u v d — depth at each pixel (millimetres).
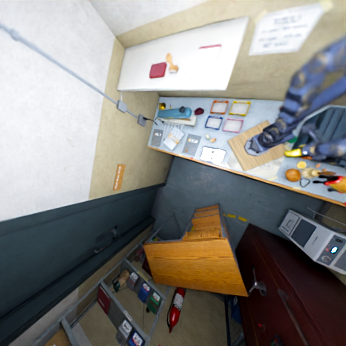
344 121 453
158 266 1090
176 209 2044
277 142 491
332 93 280
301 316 521
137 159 1136
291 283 648
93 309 1185
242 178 1525
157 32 502
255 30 389
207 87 437
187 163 1897
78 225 923
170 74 505
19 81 369
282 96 641
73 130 573
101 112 668
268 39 402
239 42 372
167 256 1032
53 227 751
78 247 993
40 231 687
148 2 397
